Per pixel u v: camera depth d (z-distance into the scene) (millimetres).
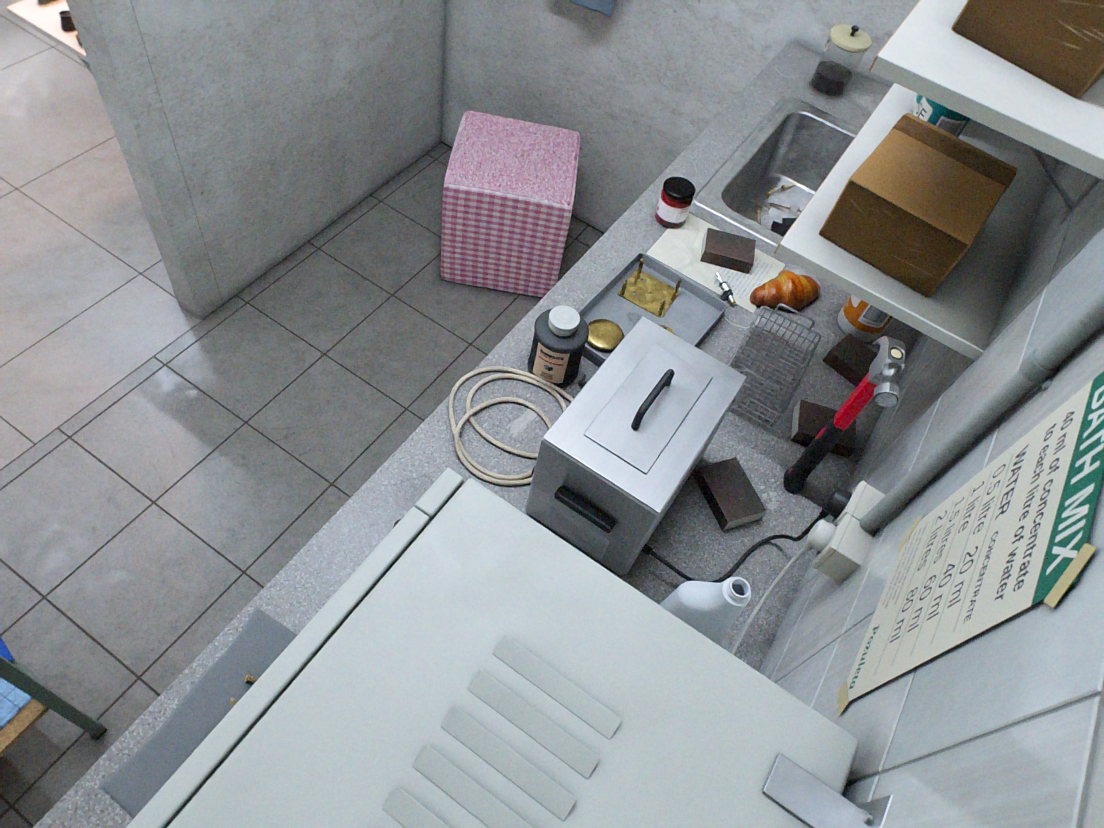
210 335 2354
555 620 558
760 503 1165
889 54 767
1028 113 739
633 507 943
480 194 2292
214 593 1915
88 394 2181
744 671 556
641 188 2626
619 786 501
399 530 584
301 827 463
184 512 2023
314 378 2318
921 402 1076
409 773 488
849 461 1270
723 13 2085
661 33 2222
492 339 2500
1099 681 350
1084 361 593
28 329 2276
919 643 566
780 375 1345
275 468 2132
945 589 580
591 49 2385
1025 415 647
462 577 566
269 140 2219
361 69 2396
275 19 2004
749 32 2079
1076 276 740
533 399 1252
